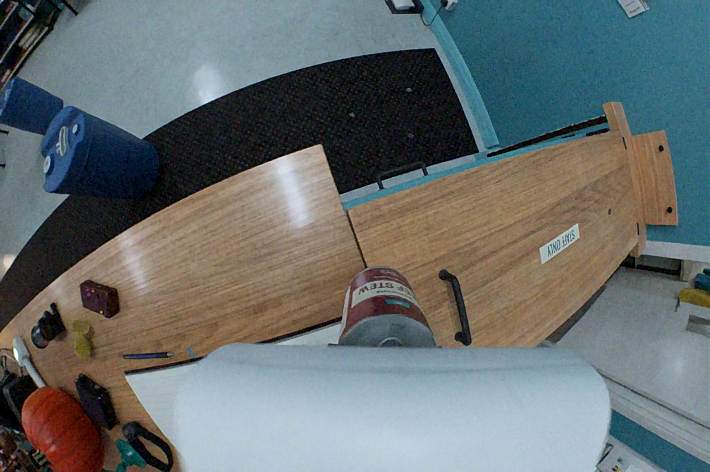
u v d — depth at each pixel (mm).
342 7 1185
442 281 384
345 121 1250
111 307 261
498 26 860
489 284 403
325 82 1213
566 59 640
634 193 525
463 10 987
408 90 1294
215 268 319
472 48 1115
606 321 1266
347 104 1245
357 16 1209
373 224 357
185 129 1082
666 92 290
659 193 456
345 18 1197
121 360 284
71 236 920
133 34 880
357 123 1263
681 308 738
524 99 979
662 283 1227
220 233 317
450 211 379
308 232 341
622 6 252
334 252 350
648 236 560
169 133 1062
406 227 367
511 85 1011
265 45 1127
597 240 472
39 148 727
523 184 406
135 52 918
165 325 305
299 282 343
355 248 355
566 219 437
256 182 323
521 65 883
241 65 1113
